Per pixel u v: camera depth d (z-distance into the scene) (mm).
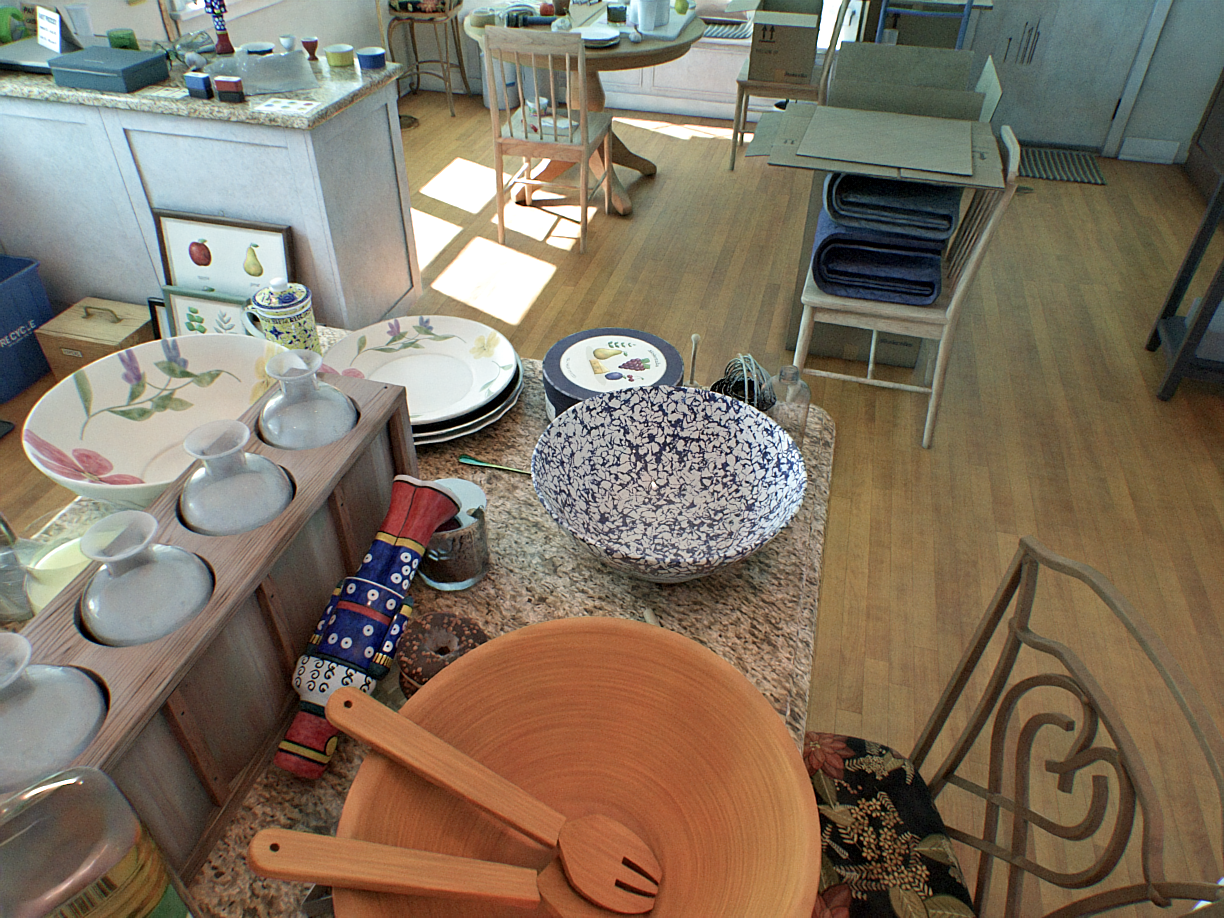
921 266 2493
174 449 1160
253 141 2421
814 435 1231
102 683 684
